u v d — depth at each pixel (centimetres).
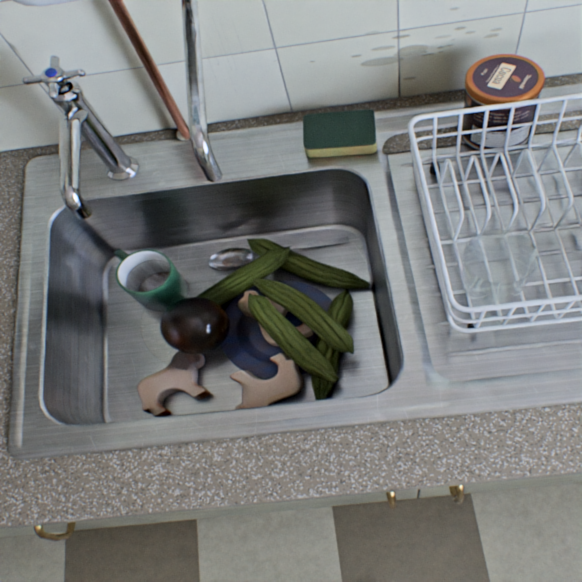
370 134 100.4
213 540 168.3
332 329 101.0
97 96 100.8
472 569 159.1
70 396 99.8
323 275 110.4
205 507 84.6
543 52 99.9
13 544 173.4
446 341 89.9
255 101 104.9
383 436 85.3
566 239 94.0
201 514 144.8
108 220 111.2
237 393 107.2
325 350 103.1
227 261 117.1
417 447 84.3
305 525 167.3
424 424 85.3
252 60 96.4
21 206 106.4
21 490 87.6
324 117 102.7
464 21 92.7
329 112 107.2
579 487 163.8
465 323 90.5
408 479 82.8
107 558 169.4
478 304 91.5
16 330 97.0
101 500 86.0
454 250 95.3
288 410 87.8
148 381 106.6
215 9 87.0
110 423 89.9
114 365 111.6
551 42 98.0
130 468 87.2
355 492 82.9
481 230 90.8
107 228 113.3
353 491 82.9
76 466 88.1
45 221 104.4
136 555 168.9
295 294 104.9
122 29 88.9
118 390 109.7
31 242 103.0
